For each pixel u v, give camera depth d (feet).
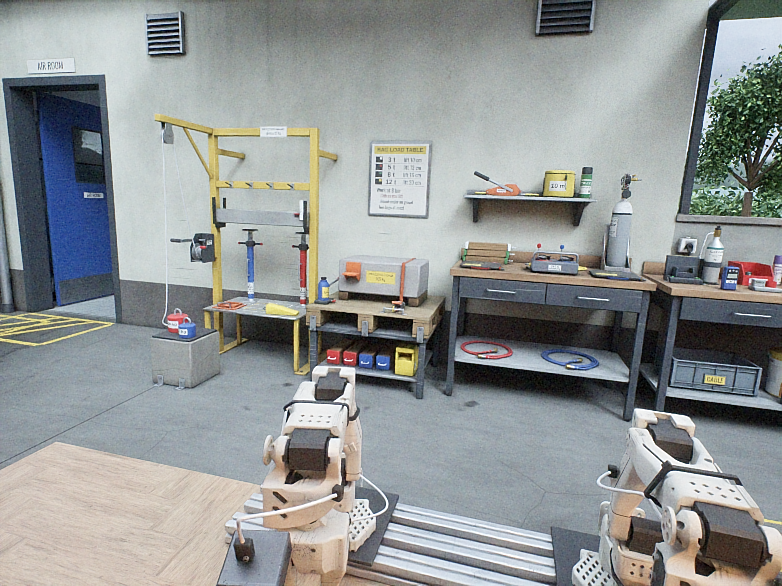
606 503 1.910
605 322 10.378
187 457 6.965
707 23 9.217
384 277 9.919
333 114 11.211
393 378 9.517
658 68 9.300
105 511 2.320
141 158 12.853
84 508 2.337
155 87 12.362
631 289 8.323
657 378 9.233
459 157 10.605
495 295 8.918
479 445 7.646
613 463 7.260
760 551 0.952
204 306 13.126
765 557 0.952
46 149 14.844
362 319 9.335
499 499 6.249
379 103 10.876
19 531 2.164
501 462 7.161
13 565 1.967
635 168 9.706
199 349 9.577
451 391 9.544
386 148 10.970
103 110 12.890
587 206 10.072
